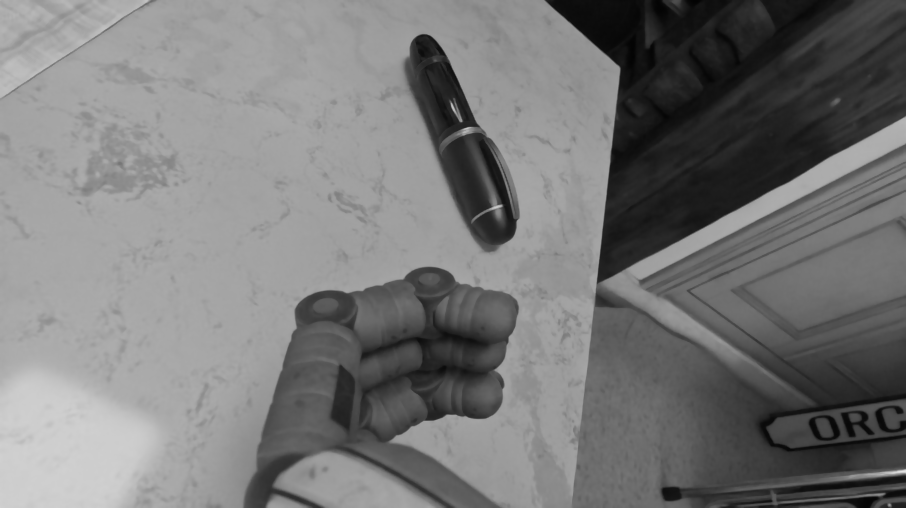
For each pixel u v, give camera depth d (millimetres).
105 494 134
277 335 178
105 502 134
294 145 218
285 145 216
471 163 244
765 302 1429
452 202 255
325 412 83
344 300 107
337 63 255
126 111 185
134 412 146
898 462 1684
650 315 1528
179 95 199
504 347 121
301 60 243
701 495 1243
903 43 754
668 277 1382
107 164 173
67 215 159
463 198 248
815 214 1137
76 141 170
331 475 65
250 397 164
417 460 68
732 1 832
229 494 150
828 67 804
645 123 1028
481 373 128
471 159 245
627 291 1473
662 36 1012
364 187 229
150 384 151
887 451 1725
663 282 1407
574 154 339
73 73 180
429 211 244
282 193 205
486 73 325
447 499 64
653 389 1460
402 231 229
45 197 158
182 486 144
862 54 778
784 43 816
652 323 1503
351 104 248
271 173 206
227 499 149
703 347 1579
